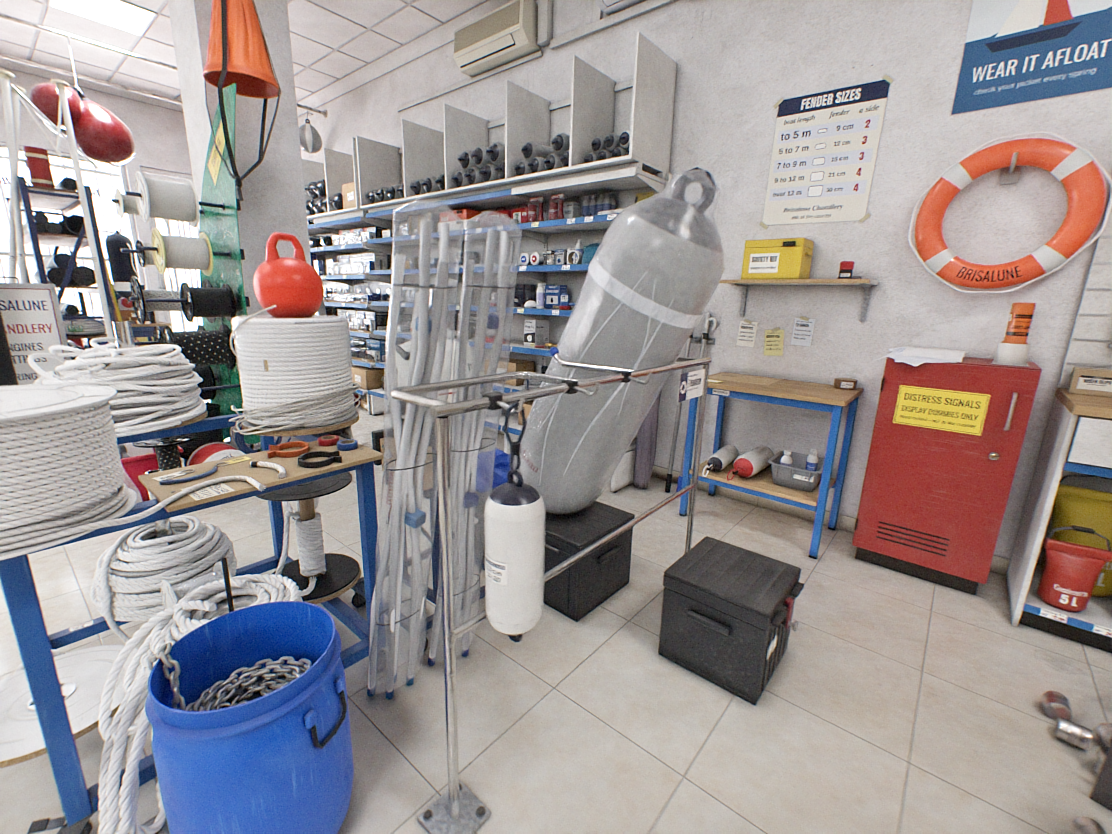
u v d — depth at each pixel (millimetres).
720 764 1315
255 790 907
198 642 1068
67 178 3895
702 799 1221
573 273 3568
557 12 3349
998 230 2124
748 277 2597
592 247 3110
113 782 1061
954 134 2164
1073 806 1230
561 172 3039
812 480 2430
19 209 3710
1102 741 1395
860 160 2394
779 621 1457
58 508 849
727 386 2516
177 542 1696
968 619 1959
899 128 2282
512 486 1011
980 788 1269
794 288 2681
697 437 1902
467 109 4047
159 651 984
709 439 3150
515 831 1137
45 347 3801
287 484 1268
